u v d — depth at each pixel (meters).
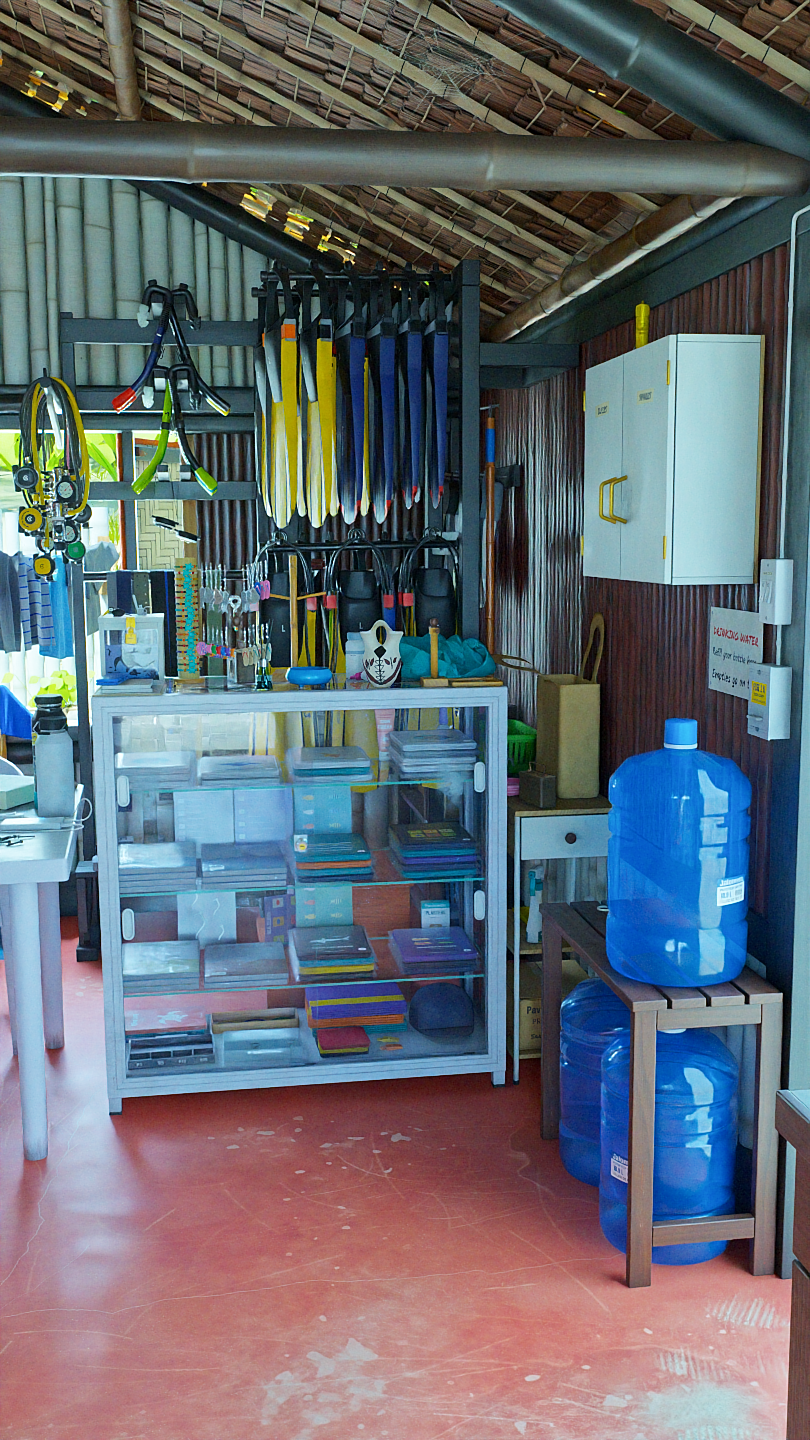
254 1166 3.045
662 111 2.812
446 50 3.010
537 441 4.203
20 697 7.051
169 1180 2.982
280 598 3.780
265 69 3.647
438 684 3.330
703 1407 2.198
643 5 2.456
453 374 4.197
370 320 3.789
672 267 2.973
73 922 4.981
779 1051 2.521
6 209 4.681
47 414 4.770
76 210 4.723
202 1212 2.840
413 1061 3.422
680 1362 2.317
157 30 3.675
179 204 4.731
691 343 2.494
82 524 4.461
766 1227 2.570
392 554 5.116
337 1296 2.524
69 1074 3.574
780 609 2.432
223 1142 3.167
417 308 3.656
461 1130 3.221
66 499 4.266
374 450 3.829
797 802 2.436
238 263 4.833
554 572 4.059
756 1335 2.393
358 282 3.644
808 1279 1.319
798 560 2.402
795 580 2.417
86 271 4.777
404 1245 2.703
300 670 3.327
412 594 3.783
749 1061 2.720
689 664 2.967
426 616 3.786
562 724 3.505
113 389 4.798
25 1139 3.078
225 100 3.979
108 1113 3.331
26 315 4.759
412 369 3.692
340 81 3.468
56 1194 2.923
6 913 3.671
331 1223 2.791
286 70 3.489
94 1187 2.953
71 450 4.188
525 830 3.389
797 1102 1.308
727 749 2.768
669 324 3.035
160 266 4.790
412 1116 3.300
